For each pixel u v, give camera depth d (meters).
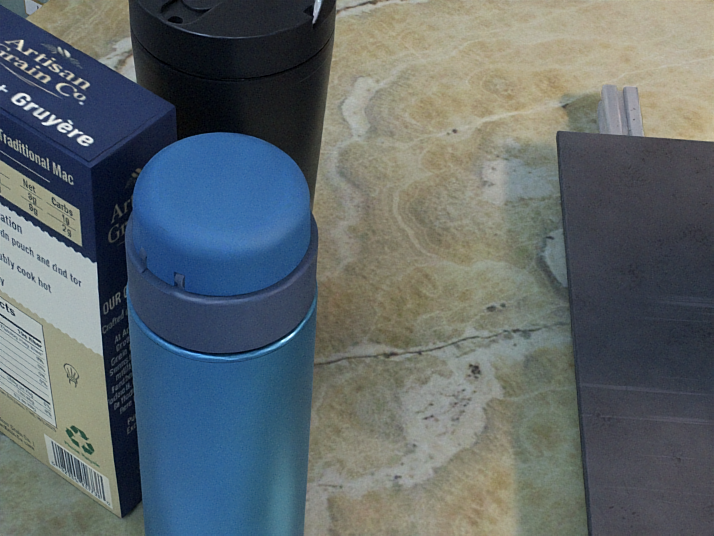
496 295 0.753
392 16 0.912
